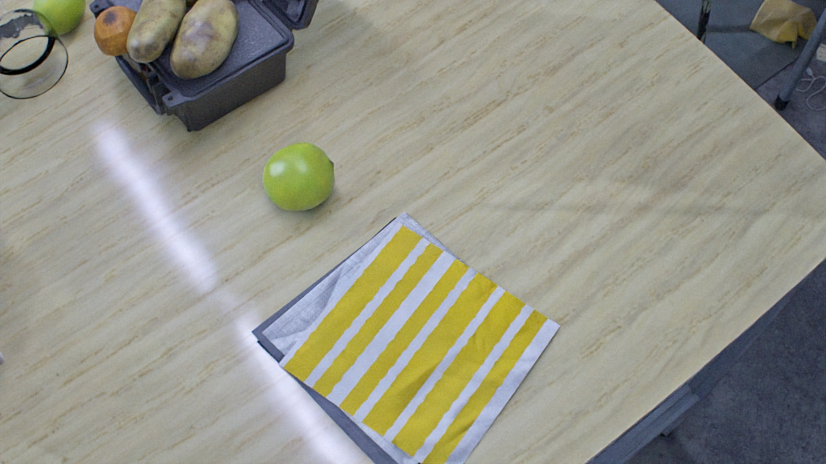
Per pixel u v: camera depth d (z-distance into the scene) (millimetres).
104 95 1029
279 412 855
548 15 1117
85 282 911
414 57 1073
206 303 906
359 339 891
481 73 1065
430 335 896
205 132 1008
